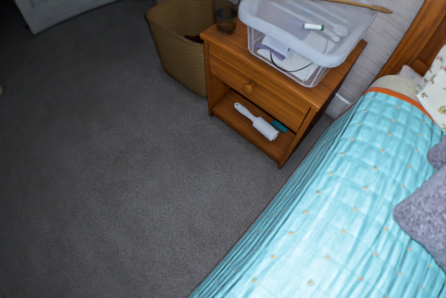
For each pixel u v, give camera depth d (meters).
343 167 0.384
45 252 0.777
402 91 0.462
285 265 0.313
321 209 0.352
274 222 0.414
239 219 0.881
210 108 1.015
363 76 0.827
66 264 0.767
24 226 0.814
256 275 0.317
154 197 0.909
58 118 1.063
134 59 1.236
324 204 0.356
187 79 1.057
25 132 1.024
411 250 0.293
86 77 1.182
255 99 0.739
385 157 0.371
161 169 0.961
